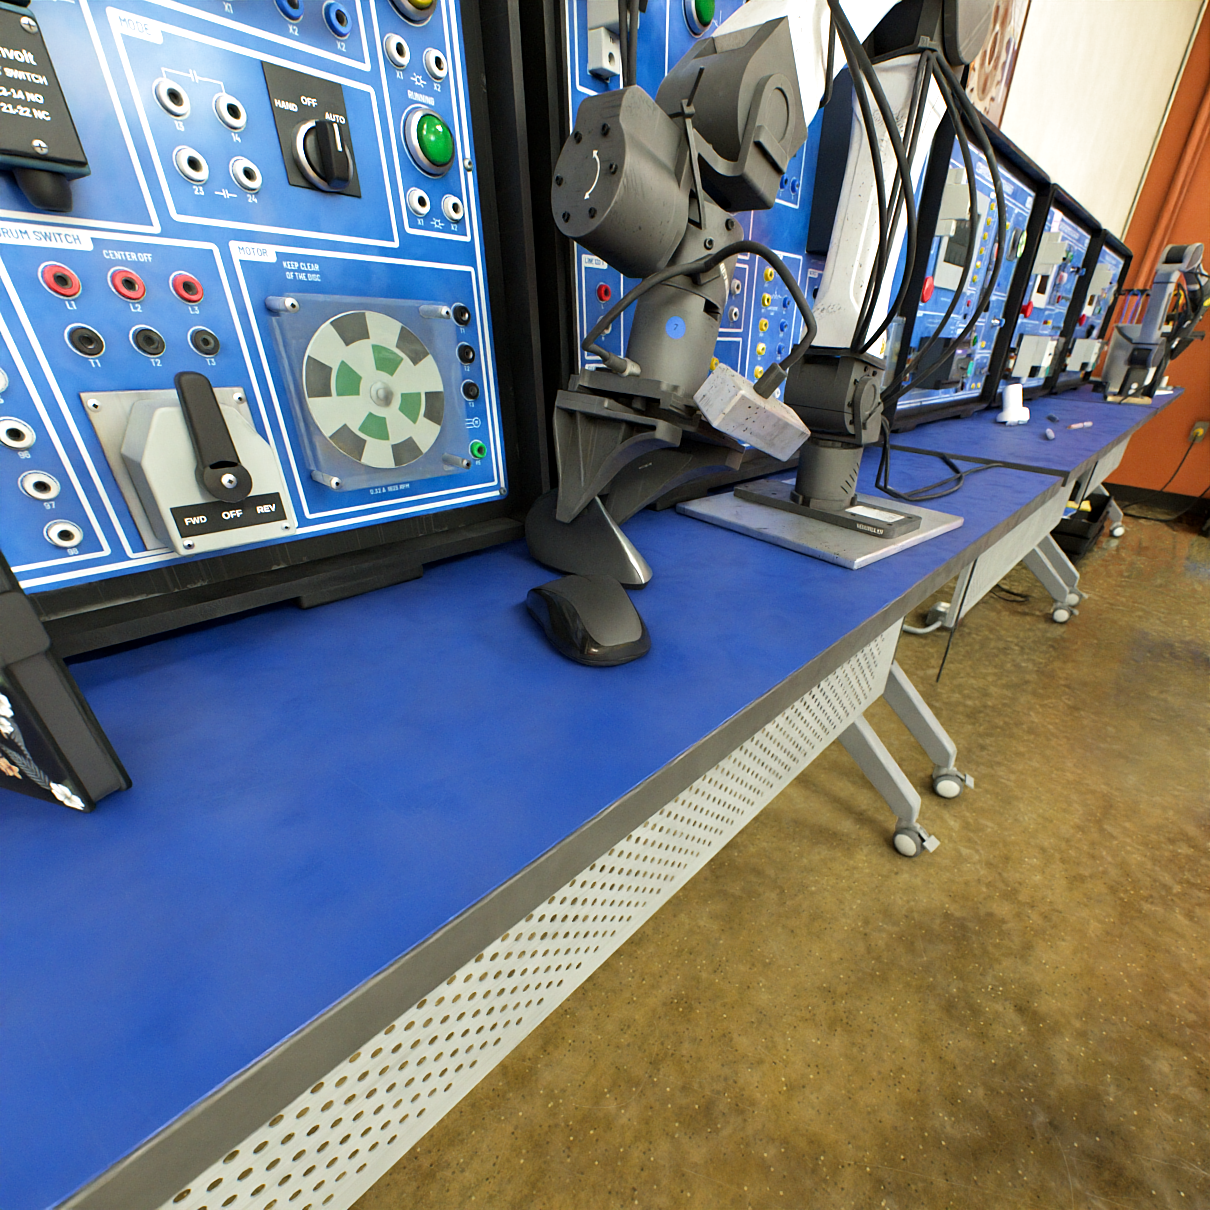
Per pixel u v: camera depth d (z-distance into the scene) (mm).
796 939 1063
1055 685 1888
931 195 868
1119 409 1880
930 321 1176
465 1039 465
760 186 355
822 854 1237
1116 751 1599
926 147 490
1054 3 1747
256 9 294
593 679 342
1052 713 1746
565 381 489
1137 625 2323
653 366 381
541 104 403
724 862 1206
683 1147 788
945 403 1417
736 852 1230
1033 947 1072
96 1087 156
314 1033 173
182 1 275
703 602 443
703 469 432
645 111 308
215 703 305
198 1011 174
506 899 221
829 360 547
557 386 492
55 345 283
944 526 617
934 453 1063
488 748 284
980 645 2107
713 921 1086
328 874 218
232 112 300
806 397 556
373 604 413
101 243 283
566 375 488
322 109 325
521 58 377
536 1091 836
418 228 383
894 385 564
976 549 622
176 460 302
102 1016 171
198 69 287
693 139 325
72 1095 154
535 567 487
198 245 308
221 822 236
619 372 378
